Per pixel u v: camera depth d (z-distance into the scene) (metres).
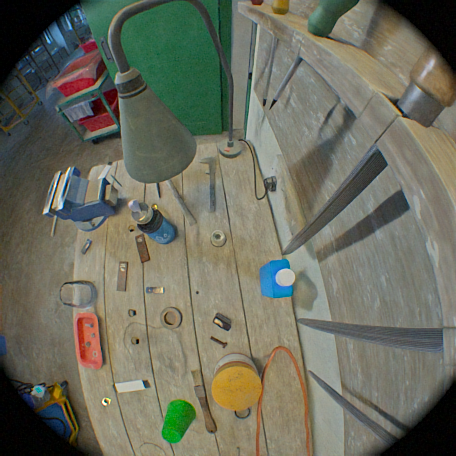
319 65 0.089
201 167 0.604
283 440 0.300
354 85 0.069
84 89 1.126
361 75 0.063
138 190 0.569
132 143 0.215
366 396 0.129
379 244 0.133
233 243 0.509
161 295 0.452
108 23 0.612
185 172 0.596
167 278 0.469
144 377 0.367
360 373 0.148
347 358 0.177
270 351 0.405
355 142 0.141
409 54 0.057
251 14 0.158
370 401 0.120
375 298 0.139
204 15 0.180
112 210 0.497
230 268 0.483
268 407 0.345
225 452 0.286
